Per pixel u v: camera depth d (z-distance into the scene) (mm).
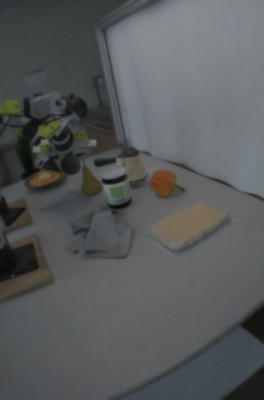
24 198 1084
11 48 3005
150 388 820
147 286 552
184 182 989
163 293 524
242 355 867
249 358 842
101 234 739
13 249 715
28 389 333
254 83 650
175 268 588
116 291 552
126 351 406
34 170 3675
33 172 3511
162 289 535
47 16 3052
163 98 1085
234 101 733
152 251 660
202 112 893
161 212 824
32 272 623
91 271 627
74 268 646
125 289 554
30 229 865
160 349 399
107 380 352
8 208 957
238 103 725
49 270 625
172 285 541
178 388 798
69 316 500
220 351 918
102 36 1273
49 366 384
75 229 764
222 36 655
